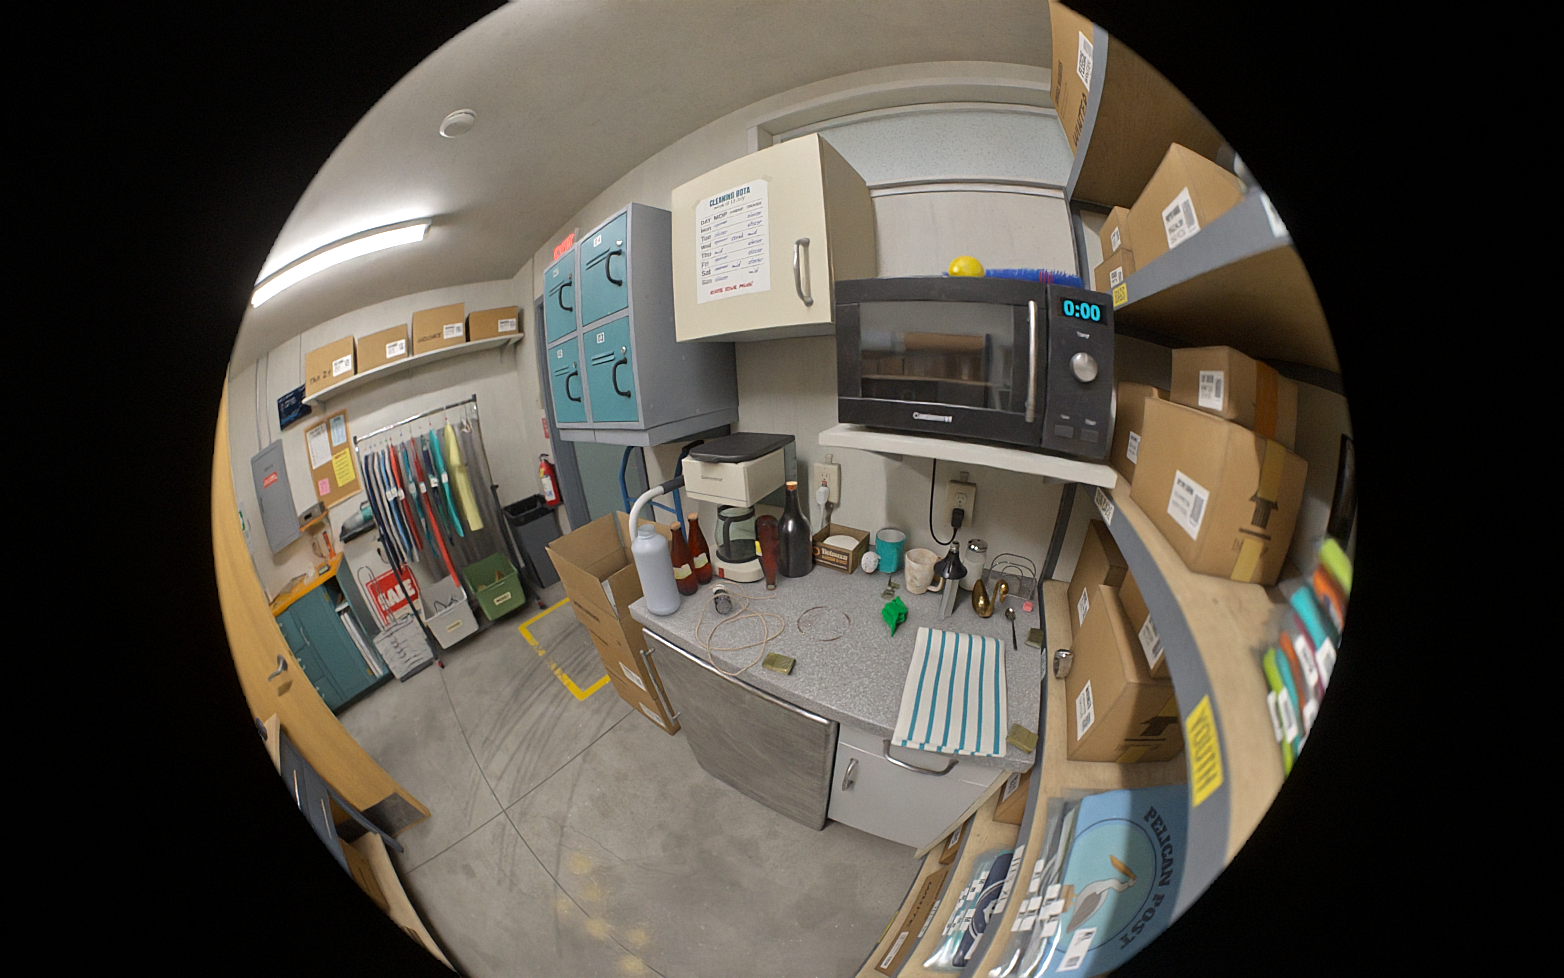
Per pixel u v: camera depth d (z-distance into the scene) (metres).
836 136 0.724
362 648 0.982
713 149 0.833
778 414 1.118
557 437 2.097
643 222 0.688
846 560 0.941
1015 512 0.827
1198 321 0.250
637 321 0.775
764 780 0.873
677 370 0.925
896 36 0.280
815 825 0.869
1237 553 0.154
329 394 0.765
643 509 1.964
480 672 1.504
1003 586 0.645
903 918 0.493
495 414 2.128
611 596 1.291
